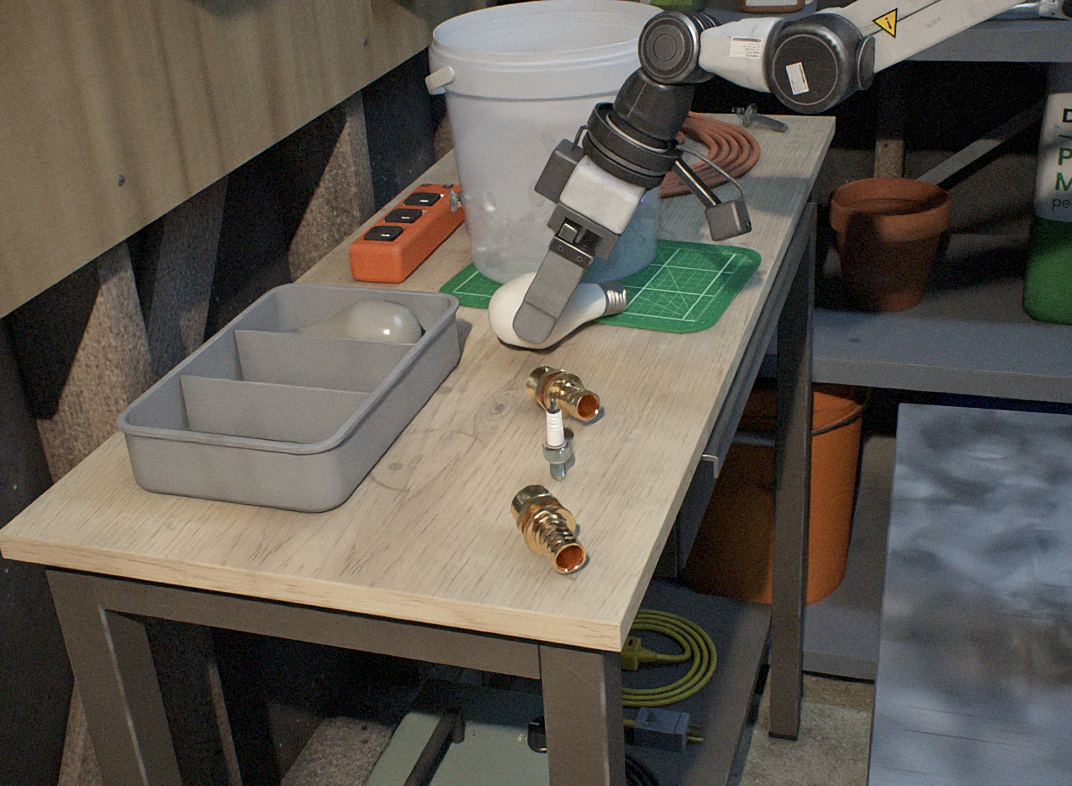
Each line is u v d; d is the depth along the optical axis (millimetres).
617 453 866
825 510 1882
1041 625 832
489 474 853
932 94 2037
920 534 928
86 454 1023
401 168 1627
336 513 823
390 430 884
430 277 1155
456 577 755
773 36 845
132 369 988
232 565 780
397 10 1326
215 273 1246
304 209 1344
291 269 1381
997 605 852
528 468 857
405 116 1624
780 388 1617
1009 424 1055
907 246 1702
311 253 1365
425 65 1669
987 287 1813
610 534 783
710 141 1420
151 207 960
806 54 822
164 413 893
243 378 985
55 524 834
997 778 720
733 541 1900
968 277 1847
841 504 1905
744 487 1847
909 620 845
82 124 879
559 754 783
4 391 987
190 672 1100
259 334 962
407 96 1624
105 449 917
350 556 780
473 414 927
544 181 946
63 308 965
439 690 1225
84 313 961
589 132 929
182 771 1157
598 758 775
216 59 1024
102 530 824
